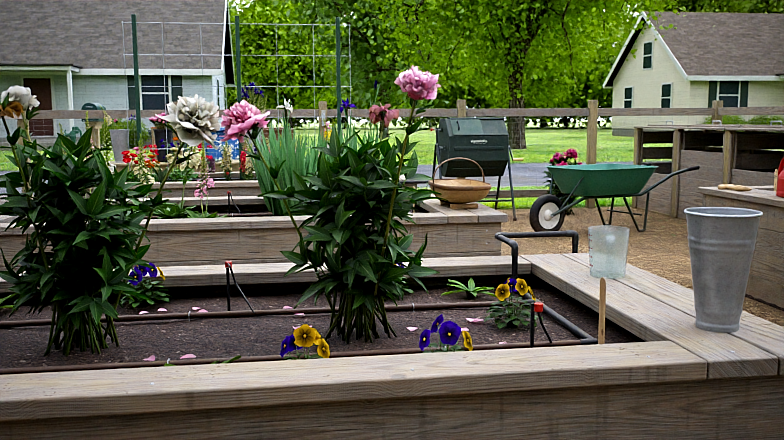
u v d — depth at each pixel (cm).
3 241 333.7
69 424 129.8
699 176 764.1
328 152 185.2
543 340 185.3
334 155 184.5
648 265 553.2
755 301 443.7
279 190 179.7
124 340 189.3
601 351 149.9
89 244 180.5
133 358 173.3
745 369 145.1
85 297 174.0
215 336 191.5
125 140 777.9
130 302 216.0
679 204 803.3
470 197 379.0
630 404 144.9
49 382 133.9
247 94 788.9
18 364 169.8
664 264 556.6
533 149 2558.0
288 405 135.0
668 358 145.3
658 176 845.9
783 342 155.0
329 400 133.8
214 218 354.5
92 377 136.4
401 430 138.7
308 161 372.6
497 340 184.8
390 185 171.6
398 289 184.2
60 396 127.2
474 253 366.0
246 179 606.2
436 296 232.4
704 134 805.5
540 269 235.2
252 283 229.9
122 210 167.7
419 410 138.8
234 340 187.5
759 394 148.7
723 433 148.6
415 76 160.1
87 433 130.4
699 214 159.5
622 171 685.0
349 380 134.2
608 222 780.7
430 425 139.4
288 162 381.2
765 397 149.0
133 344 185.2
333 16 3723.5
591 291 201.4
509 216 832.6
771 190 492.6
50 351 178.5
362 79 3952.2
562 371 139.6
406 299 227.5
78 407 127.5
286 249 352.5
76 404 127.4
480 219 362.0
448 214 364.3
